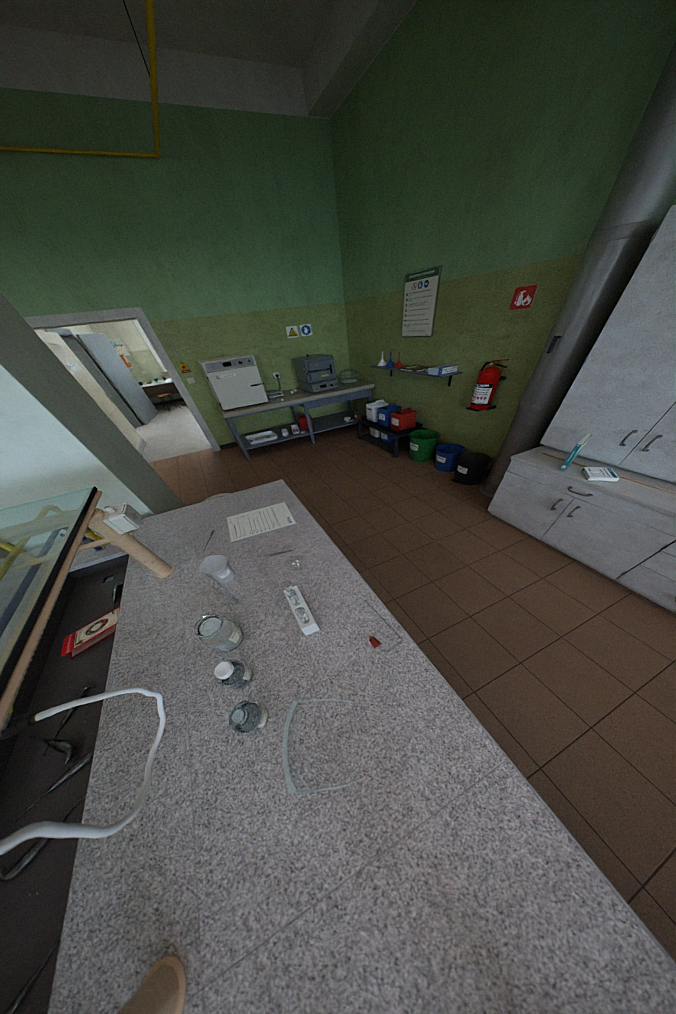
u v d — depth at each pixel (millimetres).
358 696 647
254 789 534
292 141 2390
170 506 1802
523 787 501
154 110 1693
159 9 1664
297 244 2863
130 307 2671
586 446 1555
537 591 1613
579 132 1282
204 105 2098
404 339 2835
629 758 1010
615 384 1326
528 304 1764
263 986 374
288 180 2535
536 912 399
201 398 3484
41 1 1558
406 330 2740
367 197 2430
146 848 486
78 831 348
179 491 3109
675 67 892
